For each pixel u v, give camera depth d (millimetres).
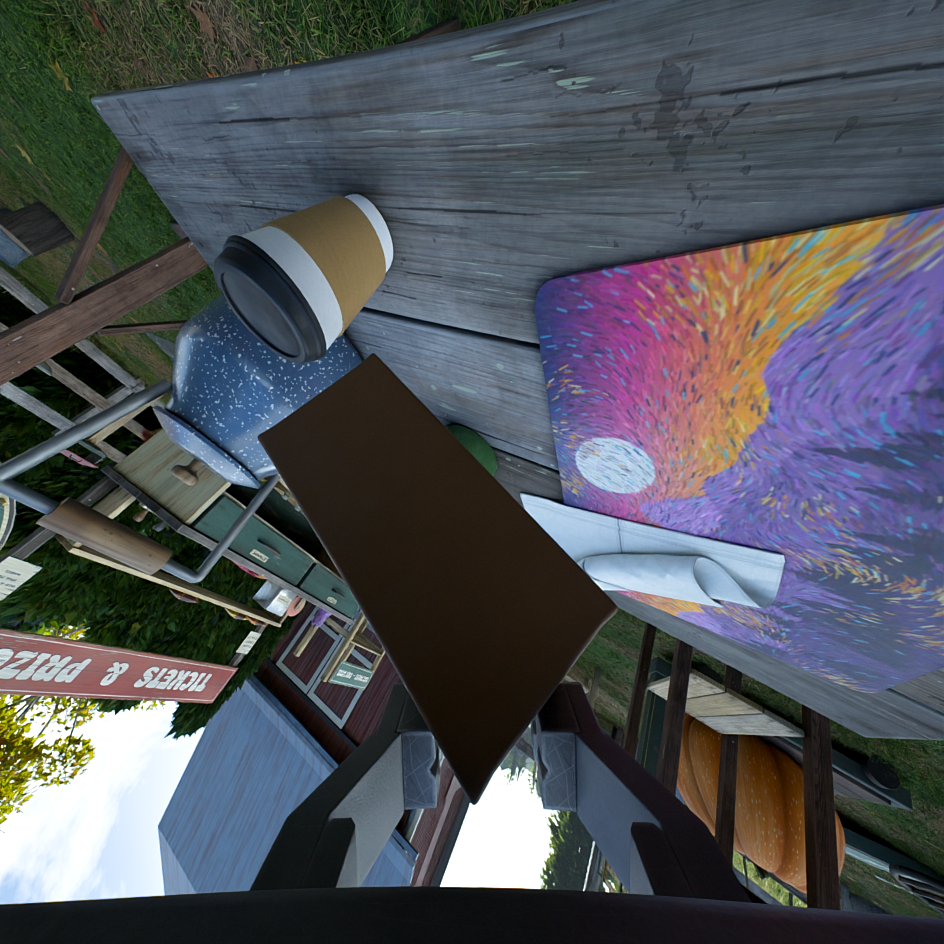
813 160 123
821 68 110
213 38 798
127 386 4948
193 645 7768
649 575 330
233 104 232
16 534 5070
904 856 2147
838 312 144
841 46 106
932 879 617
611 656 2624
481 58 148
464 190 188
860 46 105
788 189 130
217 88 230
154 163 323
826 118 116
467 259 216
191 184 315
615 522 328
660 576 320
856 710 354
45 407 4395
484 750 65
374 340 333
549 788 77
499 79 149
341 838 57
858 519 203
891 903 3384
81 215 1907
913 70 104
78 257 1083
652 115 133
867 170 119
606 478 291
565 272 189
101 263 2315
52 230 2117
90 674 1583
